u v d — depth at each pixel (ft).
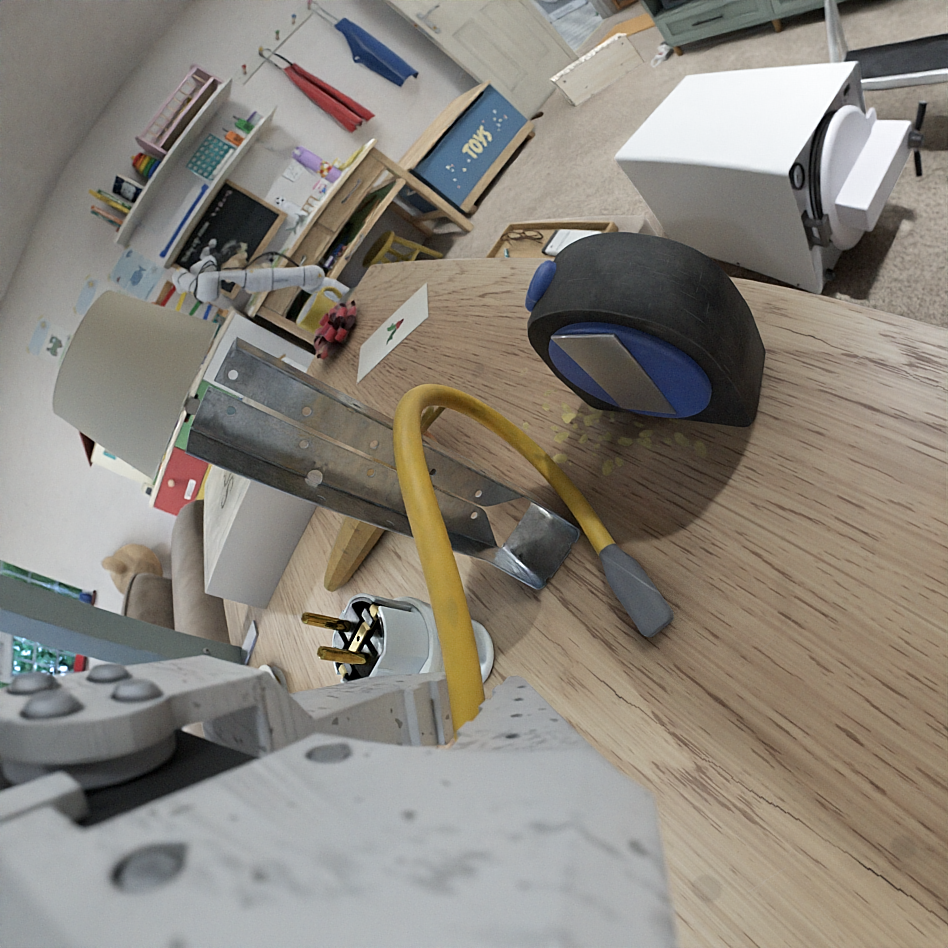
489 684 0.547
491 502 0.569
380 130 6.709
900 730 0.211
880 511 0.294
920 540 0.256
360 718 0.216
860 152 1.698
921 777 0.182
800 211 1.935
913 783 0.184
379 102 6.404
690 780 0.326
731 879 0.244
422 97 6.754
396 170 5.733
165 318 1.549
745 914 0.217
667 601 0.432
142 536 7.071
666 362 0.357
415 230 7.991
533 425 0.669
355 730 0.208
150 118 4.382
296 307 6.685
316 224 5.503
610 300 0.346
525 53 6.697
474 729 0.180
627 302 0.339
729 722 0.329
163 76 4.144
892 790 0.193
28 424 5.018
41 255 4.255
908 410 0.293
